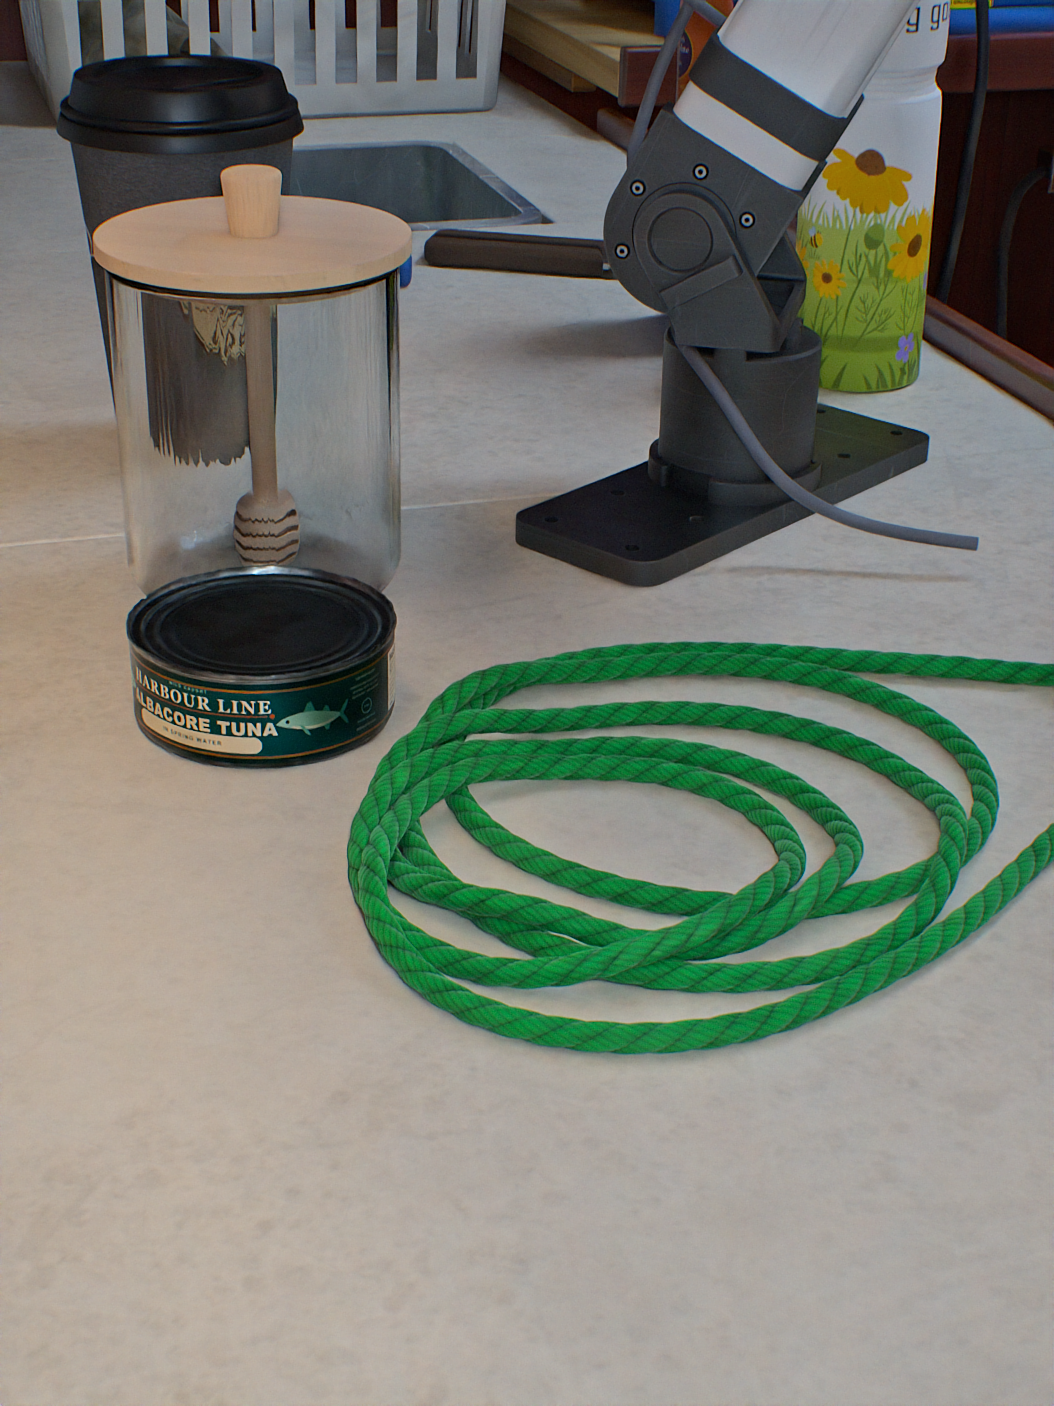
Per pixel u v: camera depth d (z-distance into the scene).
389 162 1.446
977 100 1.503
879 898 0.575
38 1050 0.514
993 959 0.557
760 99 0.751
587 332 1.060
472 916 0.563
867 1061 0.516
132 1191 0.468
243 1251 0.451
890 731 0.674
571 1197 0.469
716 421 0.812
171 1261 0.448
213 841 0.605
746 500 0.820
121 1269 0.445
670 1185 0.473
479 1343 0.428
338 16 1.722
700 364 0.791
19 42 1.706
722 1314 0.436
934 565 0.797
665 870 0.595
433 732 0.635
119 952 0.553
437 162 1.447
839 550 0.809
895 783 0.638
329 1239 0.455
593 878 0.577
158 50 1.464
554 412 0.949
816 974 0.541
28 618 0.739
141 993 0.536
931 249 2.033
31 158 1.390
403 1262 0.449
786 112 0.751
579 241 1.170
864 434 0.898
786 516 0.827
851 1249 0.455
